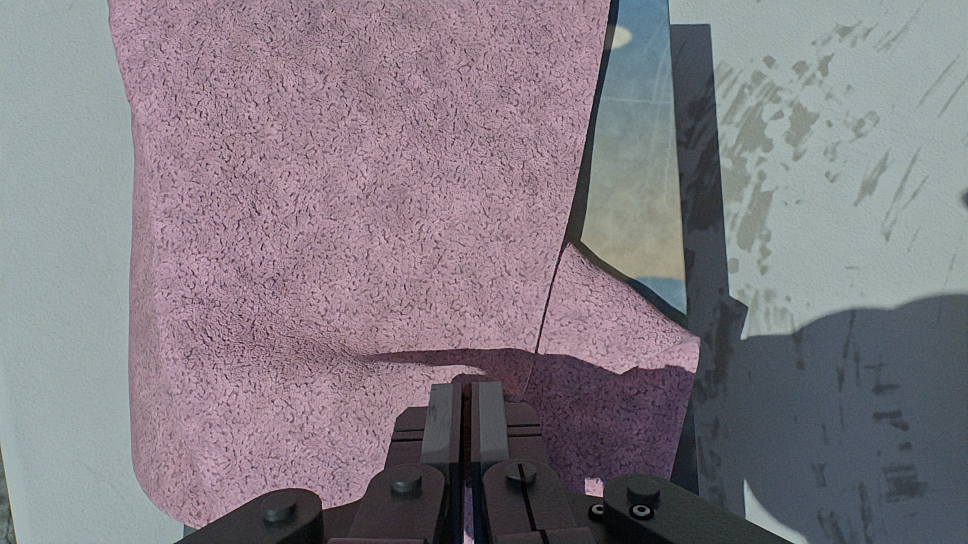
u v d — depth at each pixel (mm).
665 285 186
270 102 178
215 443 161
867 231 235
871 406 225
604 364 173
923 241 234
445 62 190
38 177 239
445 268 181
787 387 226
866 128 241
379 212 181
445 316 180
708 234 235
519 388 171
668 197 190
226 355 167
